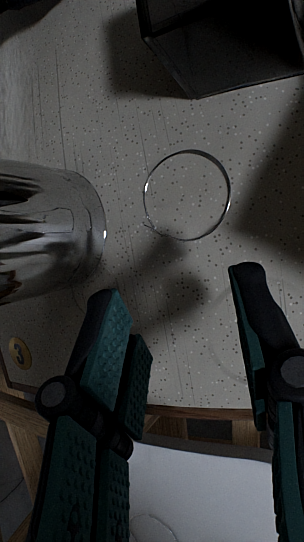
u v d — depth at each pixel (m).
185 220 0.186
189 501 0.213
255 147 0.162
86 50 0.205
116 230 0.209
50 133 0.229
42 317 0.254
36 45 0.229
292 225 0.158
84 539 0.057
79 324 0.235
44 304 0.251
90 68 0.205
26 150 0.243
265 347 0.076
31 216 0.147
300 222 0.156
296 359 0.065
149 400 0.214
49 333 0.252
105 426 0.098
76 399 0.079
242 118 0.162
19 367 0.280
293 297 0.162
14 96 0.247
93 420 0.085
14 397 0.304
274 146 0.157
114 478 0.084
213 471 0.199
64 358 0.248
